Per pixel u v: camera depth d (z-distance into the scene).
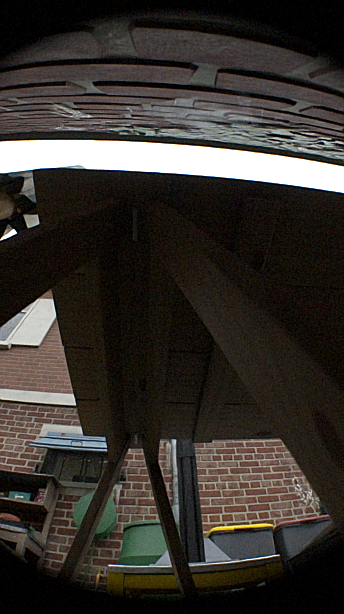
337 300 0.427
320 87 0.173
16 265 0.160
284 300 0.120
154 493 0.479
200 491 2.340
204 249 0.172
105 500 0.461
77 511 1.930
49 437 2.559
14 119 0.525
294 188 0.332
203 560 0.541
